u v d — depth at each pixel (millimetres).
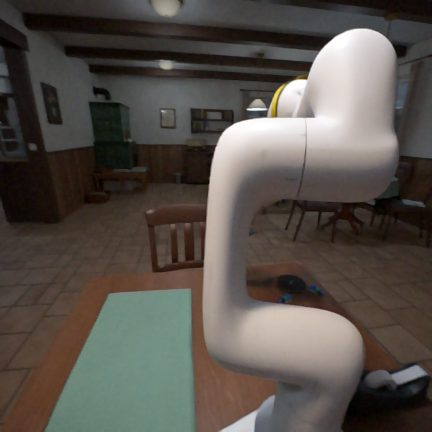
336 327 235
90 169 4693
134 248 2666
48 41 3256
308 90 250
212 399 444
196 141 5877
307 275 854
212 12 2665
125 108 5332
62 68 3653
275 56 4114
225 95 5884
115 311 653
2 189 3197
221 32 3055
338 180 204
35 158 3037
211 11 2643
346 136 197
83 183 4323
